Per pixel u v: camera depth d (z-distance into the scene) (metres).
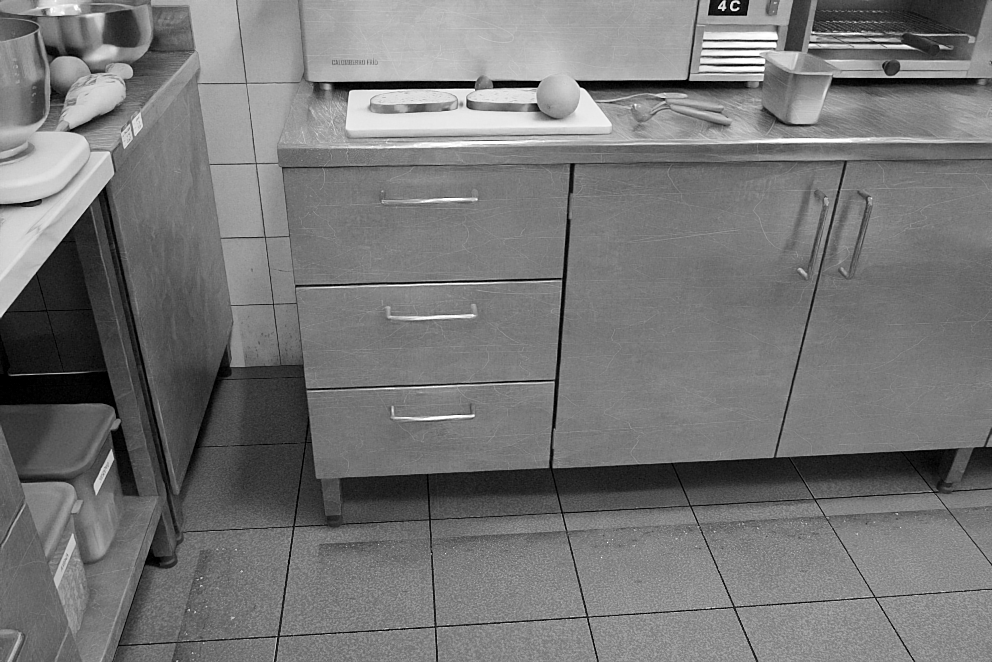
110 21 1.658
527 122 1.487
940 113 1.653
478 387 1.708
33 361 2.356
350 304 1.584
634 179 1.512
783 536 1.891
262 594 1.719
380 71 1.667
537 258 1.573
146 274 1.576
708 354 1.721
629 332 1.676
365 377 1.670
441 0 1.610
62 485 1.347
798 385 1.785
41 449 1.428
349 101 1.577
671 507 1.967
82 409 1.526
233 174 2.141
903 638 1.655
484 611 1.694
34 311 2.280
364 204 1.487
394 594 1.727
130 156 1.503
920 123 1.591
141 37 1.736
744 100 1.697
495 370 1.691
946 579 1.789
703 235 1.582
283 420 2.220
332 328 1.607
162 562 1.767
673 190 1.530
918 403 1.842
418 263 1.555
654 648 1.625
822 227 1.546
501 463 1.814
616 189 1.519
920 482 2.057
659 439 1.822
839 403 1.820
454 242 1.541
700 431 1.822
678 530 1.901
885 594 1.751
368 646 1.616
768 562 1.823
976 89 1.821
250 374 2.400
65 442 1.446
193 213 1.940
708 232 1.580
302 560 1.801
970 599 1.743
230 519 1.901
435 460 1.792
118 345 1.491
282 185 2.169
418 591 1.735
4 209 1.154
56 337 2.325
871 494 2.017
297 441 2.146
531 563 1.807
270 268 2.283
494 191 1.498
